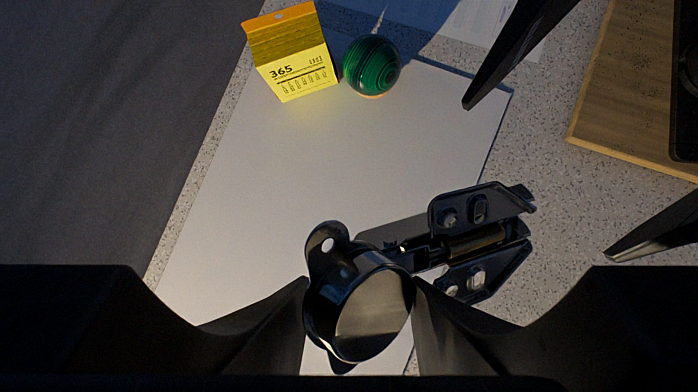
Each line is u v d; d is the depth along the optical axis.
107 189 1.475
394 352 0.454
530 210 0.155
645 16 0.456
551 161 0.465
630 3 0.458
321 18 0.502
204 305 0.475
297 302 0.126
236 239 0.480
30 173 1.503
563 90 0.472
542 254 0.455
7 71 1.551
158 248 0.489
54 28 1.555
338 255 0.129
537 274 0.454
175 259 0.483
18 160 1.512
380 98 0.484
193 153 1.464
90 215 1.470
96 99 1.513
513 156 0.468
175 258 0.483
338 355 0.125
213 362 0.064
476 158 0.469
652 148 0.441
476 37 0.484
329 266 0.128
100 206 1.470
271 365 0.096
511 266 0.165
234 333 0.074
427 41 0.489
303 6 0.381
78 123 1.509
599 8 0.478
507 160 0.468
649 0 0.457
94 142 1.497
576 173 0.461
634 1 0.458
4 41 1.565
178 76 1.498
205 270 0.479
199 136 1.469
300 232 0.475
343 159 0.480
